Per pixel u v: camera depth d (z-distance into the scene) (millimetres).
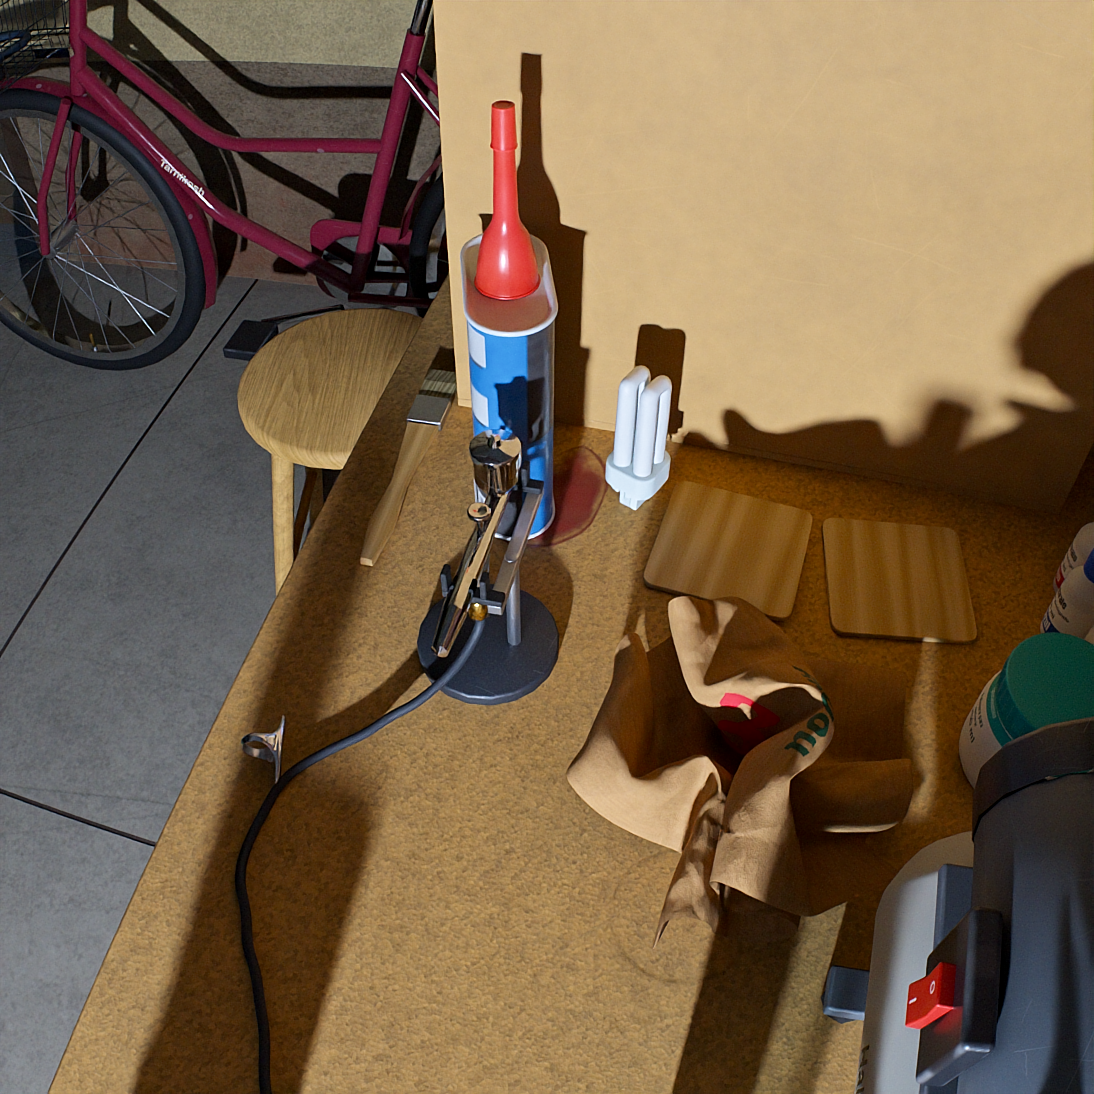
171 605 1729
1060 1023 268
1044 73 478
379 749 577
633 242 627
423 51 1844
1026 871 313
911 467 701
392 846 538
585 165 595
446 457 729
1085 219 532
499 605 534
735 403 700
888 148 538
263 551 1809
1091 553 572
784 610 636
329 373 1411
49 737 1551
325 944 501
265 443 1334
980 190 540
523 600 635
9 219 2601
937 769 565
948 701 595
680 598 563
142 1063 454
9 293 2359
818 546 676
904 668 612
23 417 2052
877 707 573
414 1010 479
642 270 640
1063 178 518
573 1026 474
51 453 1978
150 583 1760
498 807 554
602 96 559
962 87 499
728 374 683
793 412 693
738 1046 466
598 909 515
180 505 1882
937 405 657
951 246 571
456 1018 477
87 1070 448
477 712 593
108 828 1453
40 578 1765
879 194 560
